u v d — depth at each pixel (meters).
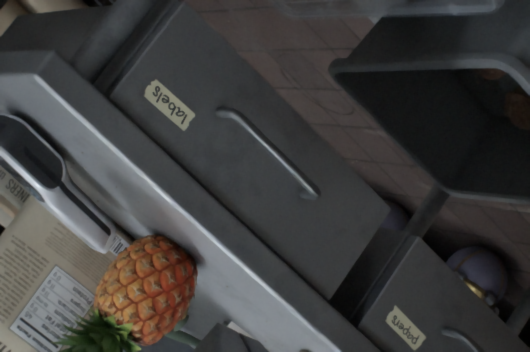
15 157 1.562
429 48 2.068
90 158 1.553
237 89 1.539
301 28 3.288
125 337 1.615
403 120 2.340
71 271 1.748
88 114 1.432
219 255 1.566
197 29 1.506
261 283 1.562
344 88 2.286
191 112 1.509
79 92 1.425
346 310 1.687
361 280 1.709
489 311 1.759
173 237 1.638
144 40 1.499
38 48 1.769
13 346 1.729
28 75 1.411
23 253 1.736
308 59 3.428
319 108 3.680
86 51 1.477
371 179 3.905
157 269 1.621
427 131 2.365
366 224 1.645
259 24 3.431
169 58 1.491
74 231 1.670
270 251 1.563
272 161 1.569
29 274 1.734
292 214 1.589
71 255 1.751
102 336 1.618
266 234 1.572
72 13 1.766
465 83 2.383
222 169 1.536
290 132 1.579
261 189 1.564
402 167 3.670
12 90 1.507
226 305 1.798
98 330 1.608
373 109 2.309
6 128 1.563
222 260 1.579
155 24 1.505
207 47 1.515
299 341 1.705
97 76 1.486
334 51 3.284
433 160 2.377
